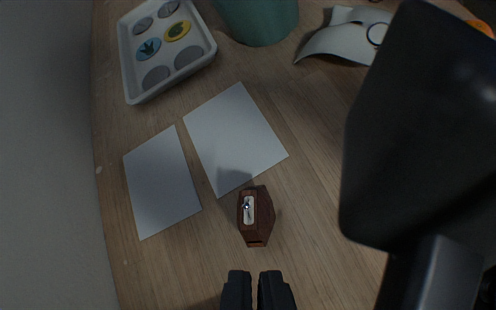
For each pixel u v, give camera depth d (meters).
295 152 0.347
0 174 0.254
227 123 0.396
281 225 0.316
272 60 0.420
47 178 0.334
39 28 0.447
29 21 0.418
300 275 0.286
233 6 0.358
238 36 0.430
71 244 0.319
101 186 0.429
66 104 0.455
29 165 0.309
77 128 0.459
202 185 0.370
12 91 0.324
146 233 0.365
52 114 0.403
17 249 0.233
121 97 0.503
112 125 0.479
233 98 0.411
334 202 0.307
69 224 0.335
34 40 0.419
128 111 0.479
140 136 0.443
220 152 0.380
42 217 0.293
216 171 0.370
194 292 0.313
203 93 0.436
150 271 0.341
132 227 0.378
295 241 0.304
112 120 0.484
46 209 0.306
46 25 0.477
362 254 0.274
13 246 0.230
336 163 0.325
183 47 0.498
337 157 0.327
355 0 0.423
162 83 0.433
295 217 0.315
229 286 0.119
